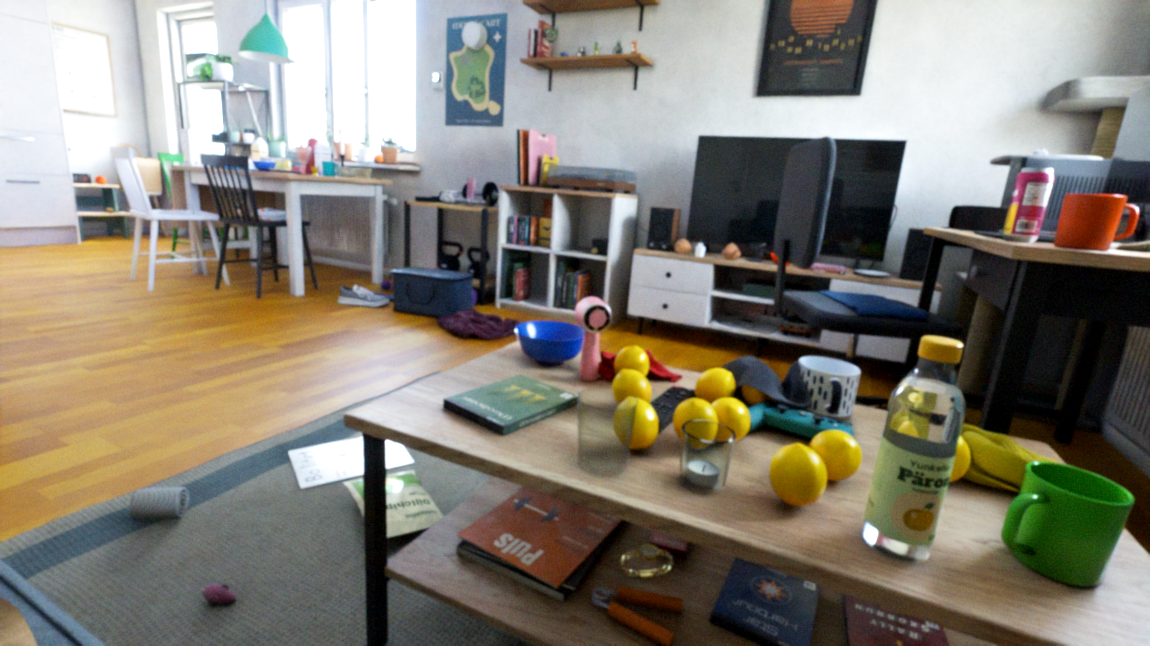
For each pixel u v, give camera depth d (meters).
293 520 1.192
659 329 3.174
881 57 2.586
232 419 1.654
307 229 4.486
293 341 2.448
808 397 0.871
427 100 3.830
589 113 3.300
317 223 4.426
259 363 2.142
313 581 1.019
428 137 3.883
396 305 3.113
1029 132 2.389
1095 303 0.963
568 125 3.376
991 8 2.375
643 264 2.870
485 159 3.697
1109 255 0.895
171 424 1.594
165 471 1.351
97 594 0.948
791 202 1.764
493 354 1.108
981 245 1.171
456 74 3.683
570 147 3.396
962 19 2.426
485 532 0.928
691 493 0.640
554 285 3.247
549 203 3.397
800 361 0.913
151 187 5.334
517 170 3.168
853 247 2.588
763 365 0.909
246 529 1.151
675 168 3.122
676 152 3.103
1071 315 0.981
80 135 4.990
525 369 1.031
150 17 5.113
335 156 4.459
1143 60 2.191
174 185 3.633
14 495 1.214
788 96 2.794
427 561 0.880
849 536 0.578
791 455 0.605
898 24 2.534
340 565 1.066
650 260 2.848
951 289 2.620
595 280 3.432
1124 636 0.465
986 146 2.465
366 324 2.816
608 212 3.312
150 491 1.143
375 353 2.371
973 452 0.729
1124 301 0.945
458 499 1.317
